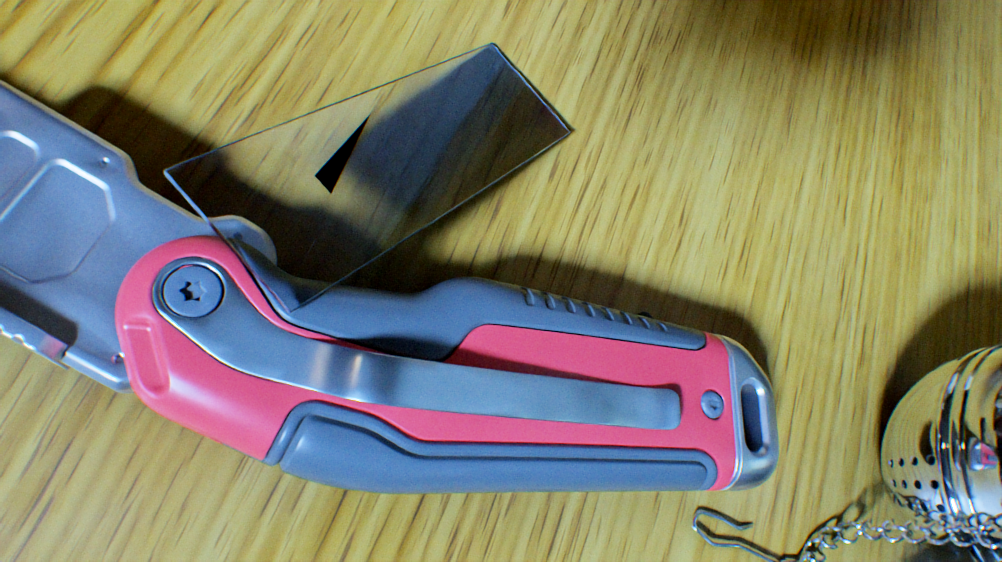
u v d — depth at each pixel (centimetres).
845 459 14.4
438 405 8.7
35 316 8.2
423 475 8.9
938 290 17.2
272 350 8.5
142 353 8.2
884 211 17.1
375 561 10.3
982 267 18.2
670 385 10.9
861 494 14.3
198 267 8.4
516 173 13.2
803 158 16.5
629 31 15.4
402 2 13.2
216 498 9.7
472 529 10.9
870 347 15.6
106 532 9.0
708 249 14.5
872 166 17.5
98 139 9.1
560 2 14.8
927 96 19.4
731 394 11.5
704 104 15.7
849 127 17.5
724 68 16.3
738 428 11.3
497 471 9.3
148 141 10.6
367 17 12.8
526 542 11.2
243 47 11.7
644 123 14.8
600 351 10.4
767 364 14.3
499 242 12.6
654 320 11.4
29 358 9.2
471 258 12.3
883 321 16.0
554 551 11.4
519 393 9.3
